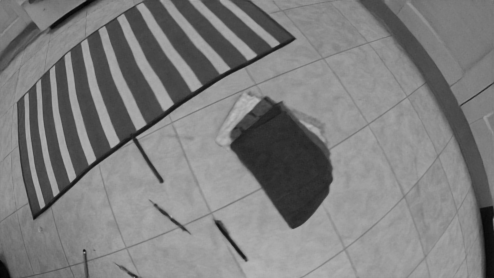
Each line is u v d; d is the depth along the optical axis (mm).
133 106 502
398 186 449
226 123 464
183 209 432
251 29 587
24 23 500
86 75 537
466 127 440
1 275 249
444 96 507
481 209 393
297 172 404
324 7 648
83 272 361
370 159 473
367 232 415
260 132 419
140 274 378
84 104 504
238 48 562
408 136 495
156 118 492
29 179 423
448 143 490
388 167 466
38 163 442
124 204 429
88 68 546
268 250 408
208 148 476
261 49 562
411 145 486
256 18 604
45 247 367
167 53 556
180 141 480
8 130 477
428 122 512
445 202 427
